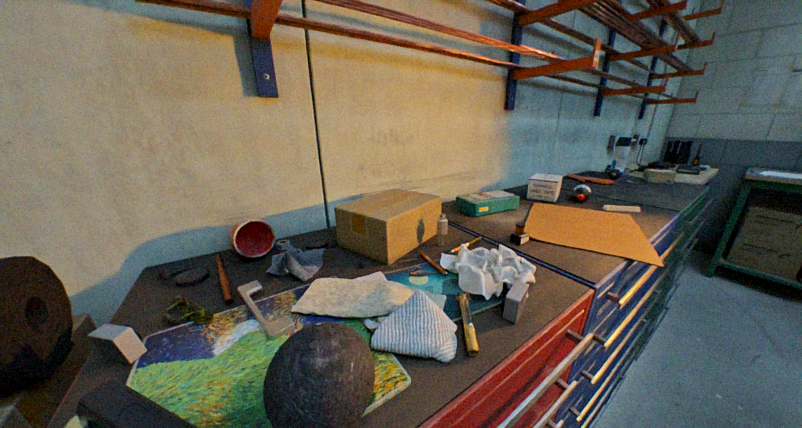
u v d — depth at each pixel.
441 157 0.881
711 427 0.990
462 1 0.761
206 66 0.477
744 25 1.979
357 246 0.548
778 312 1.613
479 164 1.003
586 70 0.933
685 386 1.168
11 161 0.366
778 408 1.036
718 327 1.516
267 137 0.569
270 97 0.546
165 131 0.468
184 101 0.472
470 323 0.334
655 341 1.436
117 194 0.451
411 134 0.786
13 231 0.385
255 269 0.494
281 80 0.555
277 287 0.438
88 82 0.395
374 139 0.720
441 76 0.791
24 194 0.383
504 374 0.301
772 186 1.685
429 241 0.617
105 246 0.459
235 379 0.269
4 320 0.258
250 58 0.513
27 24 0.341
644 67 1.604
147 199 0.478
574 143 1.418
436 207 0.629
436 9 0.720
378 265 0.510
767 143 2.004
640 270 0.644
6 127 0.355
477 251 0.511
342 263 0.517
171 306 0.369
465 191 0.999
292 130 0.595
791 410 1.022
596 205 0.890
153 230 0.496
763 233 1.788
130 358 0.280
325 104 0.621
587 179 1.274
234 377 0.271
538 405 0.433
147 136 0.455
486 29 0.842
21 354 0.267
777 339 1.400
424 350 0.296
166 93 0.455
